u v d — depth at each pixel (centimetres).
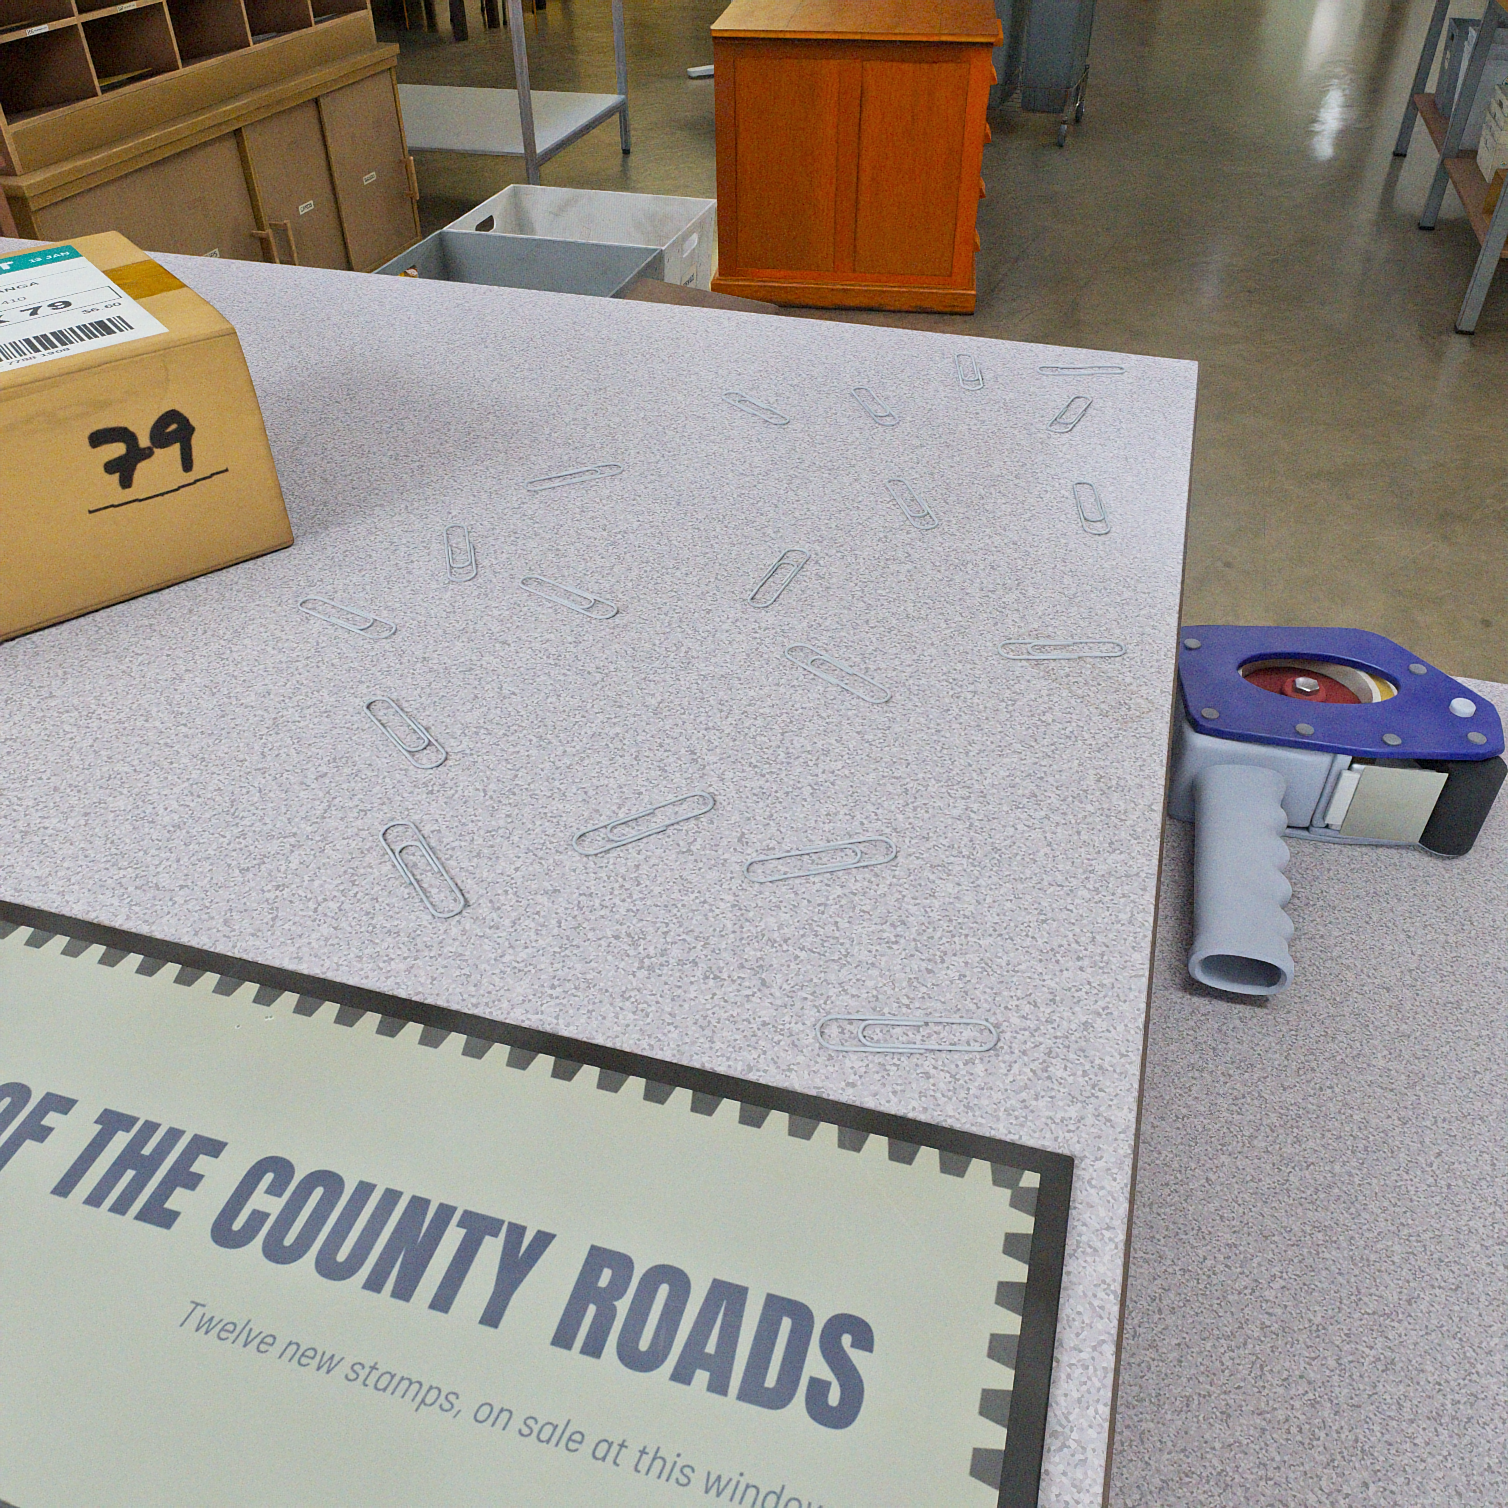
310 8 348.2
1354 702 68.6
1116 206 464.7
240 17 324.7
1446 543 272.4
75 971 36.2
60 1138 31.9
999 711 46.1
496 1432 26.3
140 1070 33.5
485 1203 30.5
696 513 57.8
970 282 377.6
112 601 51.7
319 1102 32.7
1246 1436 43.5
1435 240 434.2
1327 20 767.7
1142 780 43.1
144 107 298.4
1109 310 381.5
